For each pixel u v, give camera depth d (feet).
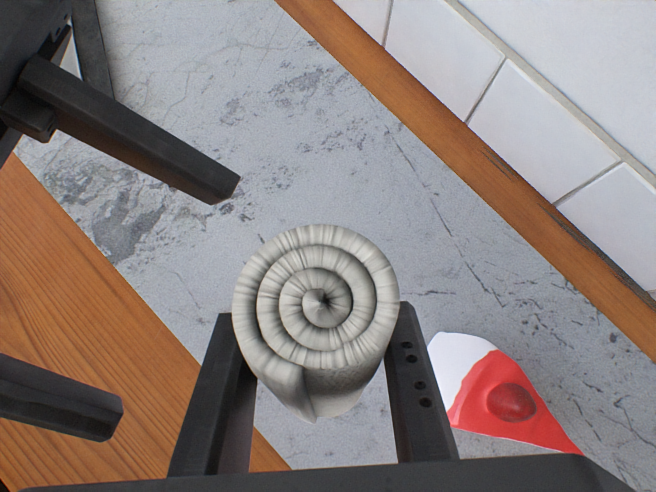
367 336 0.317
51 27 0.427
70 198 1.335
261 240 1.317
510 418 0.958
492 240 1.325
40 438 1.216
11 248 1.310
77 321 1.274
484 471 0.253
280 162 1.362
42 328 1.269
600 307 1.297
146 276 1.295
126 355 1.258
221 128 1.381
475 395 1.041
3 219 1.326
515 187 1.361
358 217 1.333
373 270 0.325
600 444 1.223
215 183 0.479
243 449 0.388
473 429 1.019
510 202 1.352
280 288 0.321
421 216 1.336
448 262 1.311
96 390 0.482
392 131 1.385
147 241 1.313
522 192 1.358
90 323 1.273
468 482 0.249
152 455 1.211
